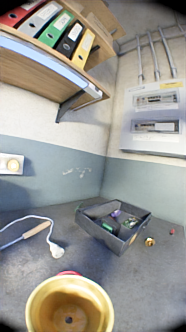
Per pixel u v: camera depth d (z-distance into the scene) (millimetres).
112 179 783
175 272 151
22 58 153
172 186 485
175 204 460
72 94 369
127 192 689
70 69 217
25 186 412
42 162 461
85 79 265
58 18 108
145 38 491
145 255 242
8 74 201
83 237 323
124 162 720
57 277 88
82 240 306
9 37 72
